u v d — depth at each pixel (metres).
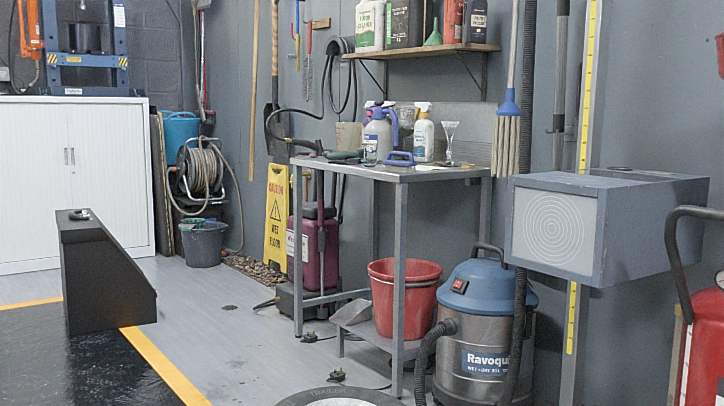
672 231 1.245
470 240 2.528
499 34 2.311
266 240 3.866
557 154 2.076
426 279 2.284
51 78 3.926
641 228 1.485
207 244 3.976
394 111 2.527
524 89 1.918
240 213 4.304
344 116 3.191
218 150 4.252
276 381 2.405
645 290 1.926
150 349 2.698
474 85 2.436
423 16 2.496
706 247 1.763
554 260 1.518
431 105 2.531
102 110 3.989
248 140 4.137
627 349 1.994
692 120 1.764
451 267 2.635
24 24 4.086
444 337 2.099
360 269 3.193
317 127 3.413
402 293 2.202
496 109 2.351
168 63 4.657
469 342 2.023
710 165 1.735
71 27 3.975
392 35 2.566
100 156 4.022
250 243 4.252
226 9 4.239
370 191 2.989
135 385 2.357
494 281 2.020
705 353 1.308
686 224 1.605
